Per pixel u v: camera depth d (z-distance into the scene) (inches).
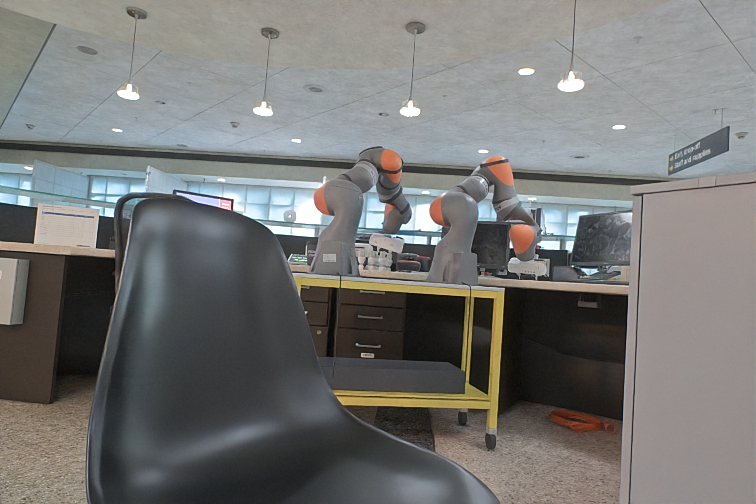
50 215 102.35
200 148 438.01
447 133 343.68
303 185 460.49
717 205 30.53
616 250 108.28
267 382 32.77
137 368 25.66
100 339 123.84
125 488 22.42
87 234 104.45
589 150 359.43
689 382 30.91
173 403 27.50
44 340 95.02
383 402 83.52
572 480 74.88
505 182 102.05
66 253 94.57
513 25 123.91
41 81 299.51
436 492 26.66
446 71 244.60
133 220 26.40
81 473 64.85
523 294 128.09
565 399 122.06
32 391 94.64
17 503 55.80
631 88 248.74
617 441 97.04
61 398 98.88
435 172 433.10
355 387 85.53
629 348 34.19
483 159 405.77
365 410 106.52
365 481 28.25
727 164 369.52
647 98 259.60
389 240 114.38
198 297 30.17
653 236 33.51
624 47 208.72
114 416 23.47
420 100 285.67
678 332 31.69
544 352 125.76
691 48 205.57
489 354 132.03
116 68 271.02
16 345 95.63
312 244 120.16
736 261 29.43
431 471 28.82
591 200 432.31
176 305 28.74
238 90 290.74
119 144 444.97
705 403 30.08
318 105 306.33
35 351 95.09
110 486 21.37
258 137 388.72
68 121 382.45
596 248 113.35
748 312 28.71
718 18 182.72
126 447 23.94
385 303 113.21
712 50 205.96
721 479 29.05
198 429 28.43
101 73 279.81
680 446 30.99
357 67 155.02
